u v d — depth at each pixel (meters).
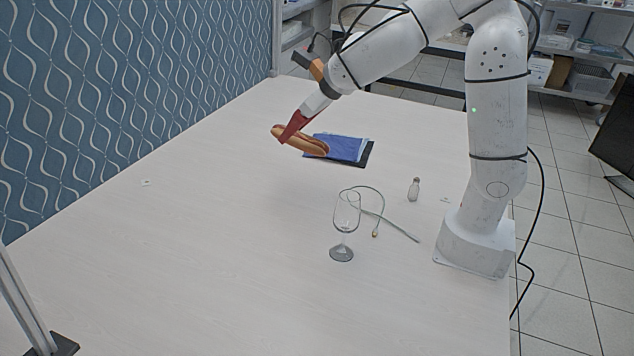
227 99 1.393
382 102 1.497
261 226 0.870
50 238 0.798
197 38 1.149
